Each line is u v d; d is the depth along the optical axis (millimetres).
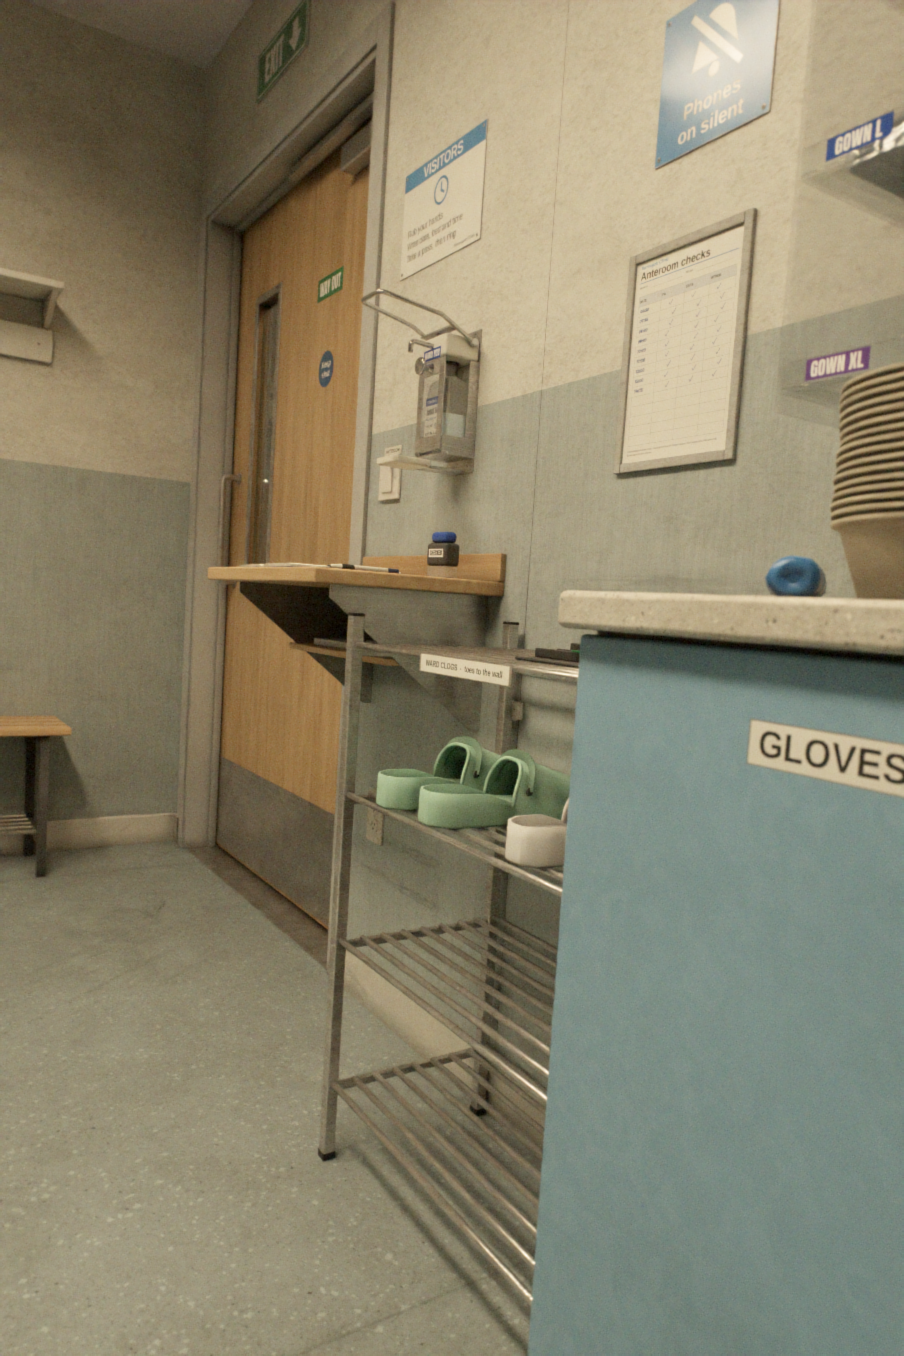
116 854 3061
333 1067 1455
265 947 2335
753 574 1173
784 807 583
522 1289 1037
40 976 2079
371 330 2036
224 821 3160
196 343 3102
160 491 3137
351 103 2250
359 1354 1093
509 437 1618
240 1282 1195
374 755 2028
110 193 2961
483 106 1698
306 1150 1489
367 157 2267
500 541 1637
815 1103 562
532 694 1554
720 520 1219
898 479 568
